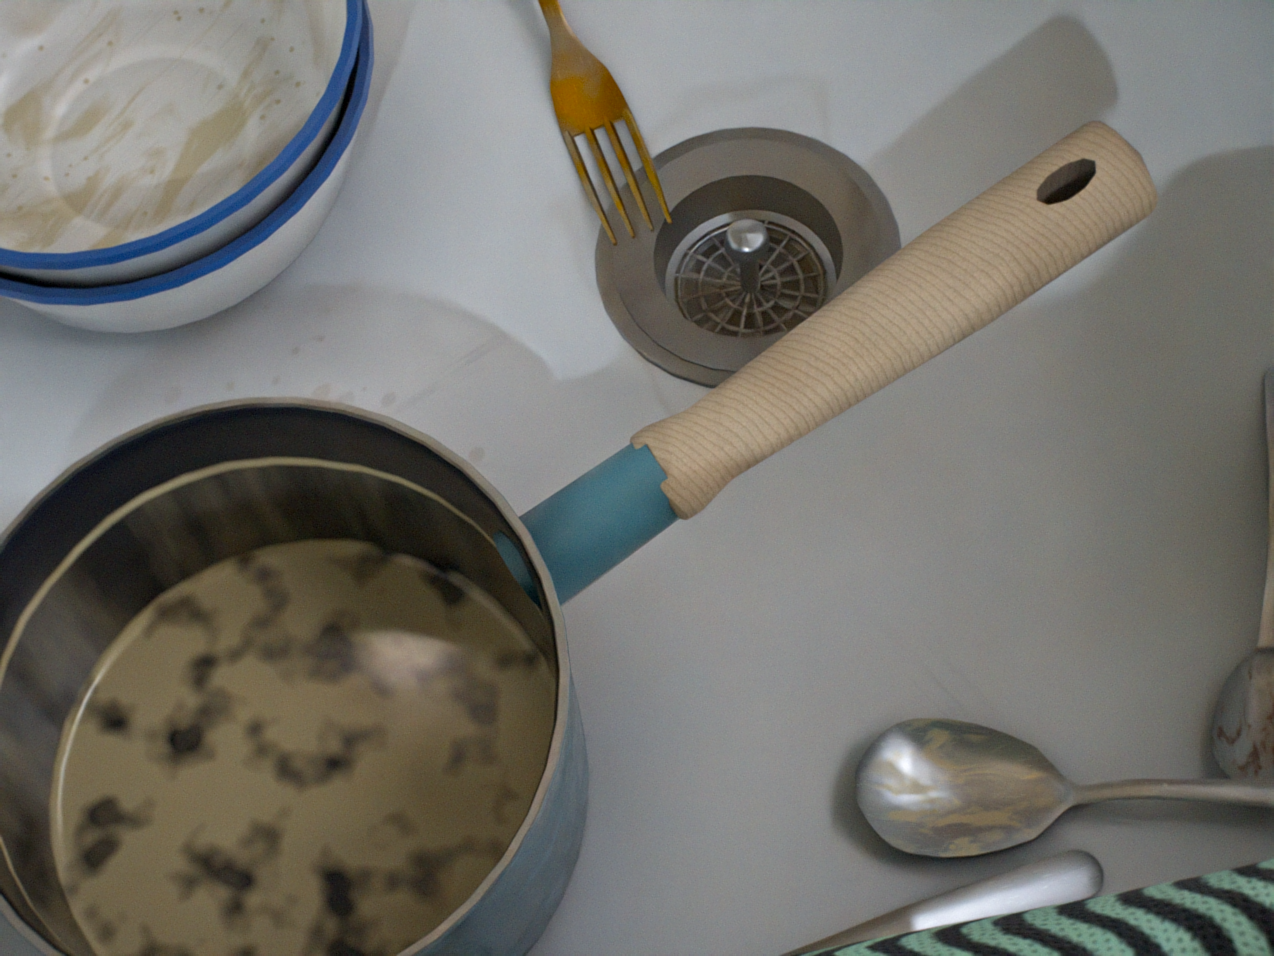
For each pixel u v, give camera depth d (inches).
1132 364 26.99
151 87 28.56
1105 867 24.40
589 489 23.22
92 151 28.20
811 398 23.07
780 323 28.44
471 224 28.53
